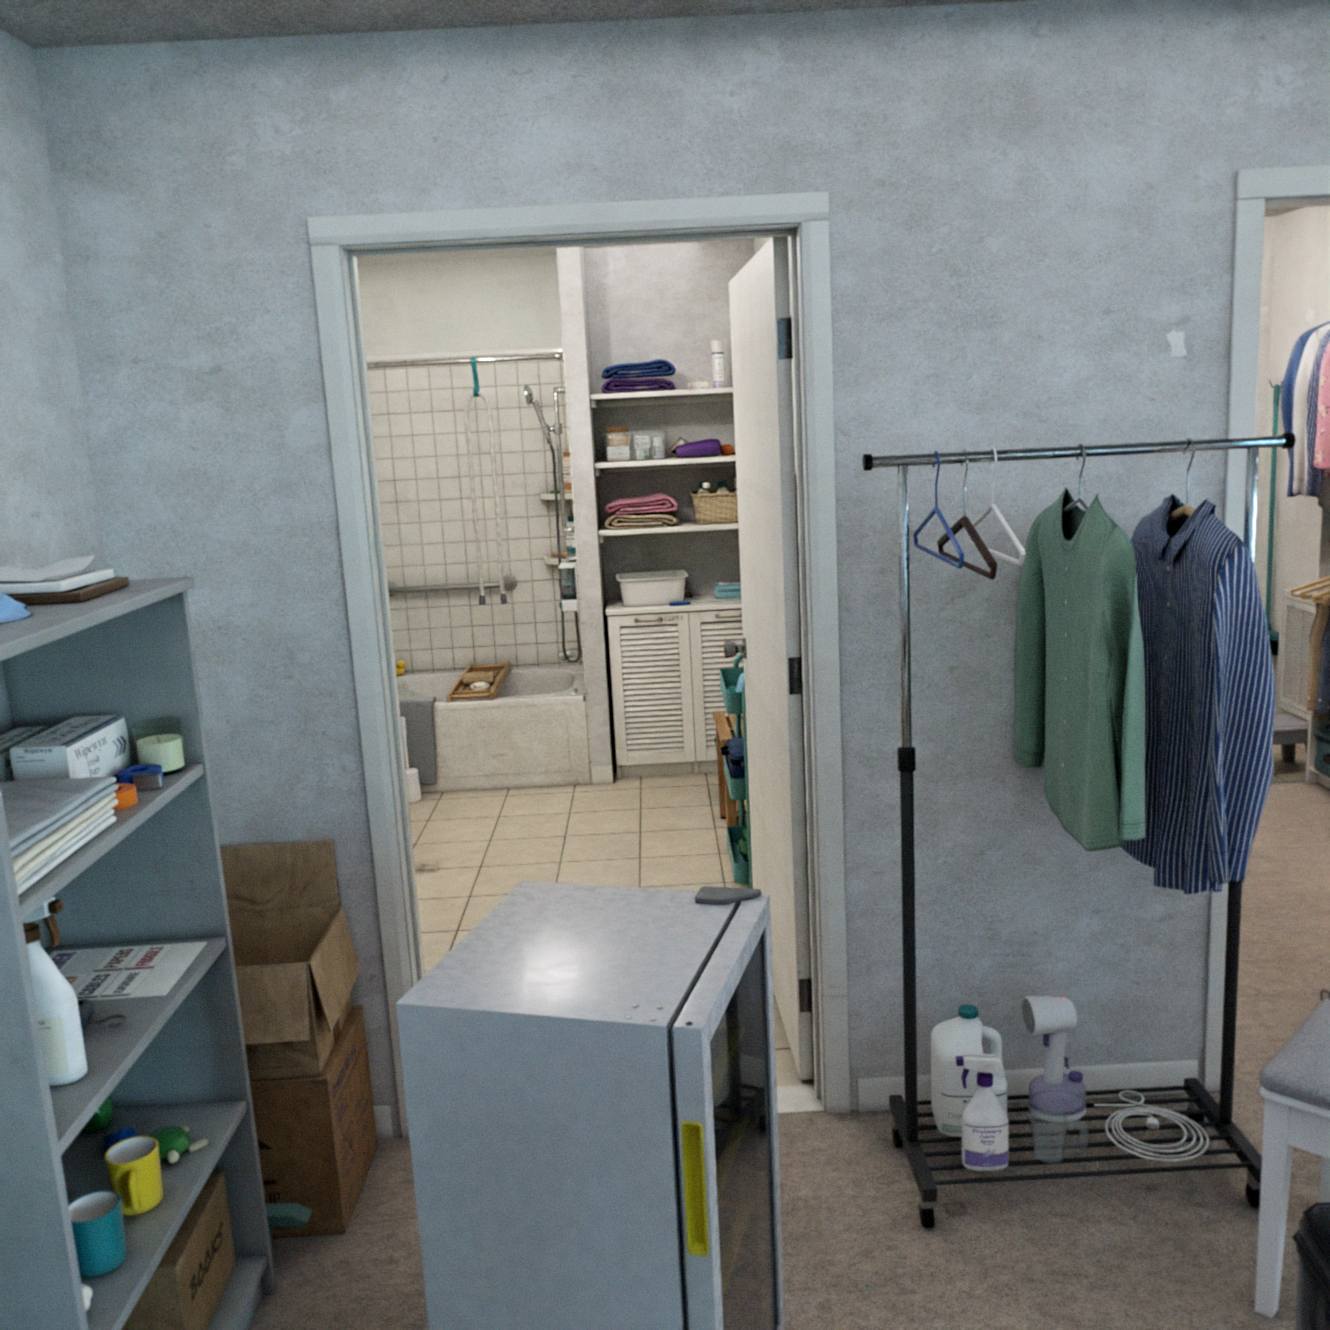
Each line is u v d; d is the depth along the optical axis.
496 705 5.732
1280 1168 2.214
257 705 2.793
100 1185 2.137
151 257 2.601
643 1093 1.715
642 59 2.546
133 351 2.637
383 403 6.195
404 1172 2.857
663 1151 1.726
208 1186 2.346
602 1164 1.756
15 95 2.433
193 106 2.546
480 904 4.427
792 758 2.975
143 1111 2.365
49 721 2.235
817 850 2.888
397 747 2.871
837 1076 2.987
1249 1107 2.944
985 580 2.772
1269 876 4.318
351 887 2.881
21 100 2.456
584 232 2.603
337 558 2.732
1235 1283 2.369
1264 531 6.286
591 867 4.736
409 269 6.073
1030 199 2.616
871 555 2.756
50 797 1.810
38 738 2.049
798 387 2.731
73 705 2.230
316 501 2.707
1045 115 2.584
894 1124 2.843
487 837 5.140
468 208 2.596
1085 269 2.646
